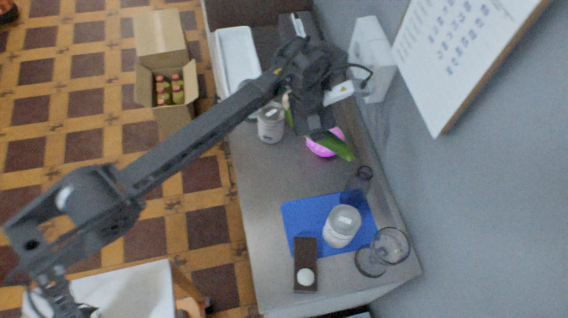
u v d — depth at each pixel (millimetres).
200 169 1903
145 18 1938
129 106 2081
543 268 462
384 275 833
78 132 1984
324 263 841
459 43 508
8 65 2194
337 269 836
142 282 892
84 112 2049
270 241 861
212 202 1816
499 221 526
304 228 878
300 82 589
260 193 920
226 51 1149
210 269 1657
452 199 632
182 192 1836
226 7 1185
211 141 483
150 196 1819
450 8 514
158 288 886
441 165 647
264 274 824
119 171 471
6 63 2202
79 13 2436
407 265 811
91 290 878
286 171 954
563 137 403
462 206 607
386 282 826
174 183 1858
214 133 548
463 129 570
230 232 1745
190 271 1650
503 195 509
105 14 2442
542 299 472
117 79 2174
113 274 898
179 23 1930
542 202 446
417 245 790
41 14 2417
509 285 529
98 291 878
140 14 1952
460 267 643
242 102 542
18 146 1927
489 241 555
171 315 858
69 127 1997
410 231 811
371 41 758
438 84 573
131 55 2272
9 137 1952
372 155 917
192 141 503
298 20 1162
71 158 1905
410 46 634
